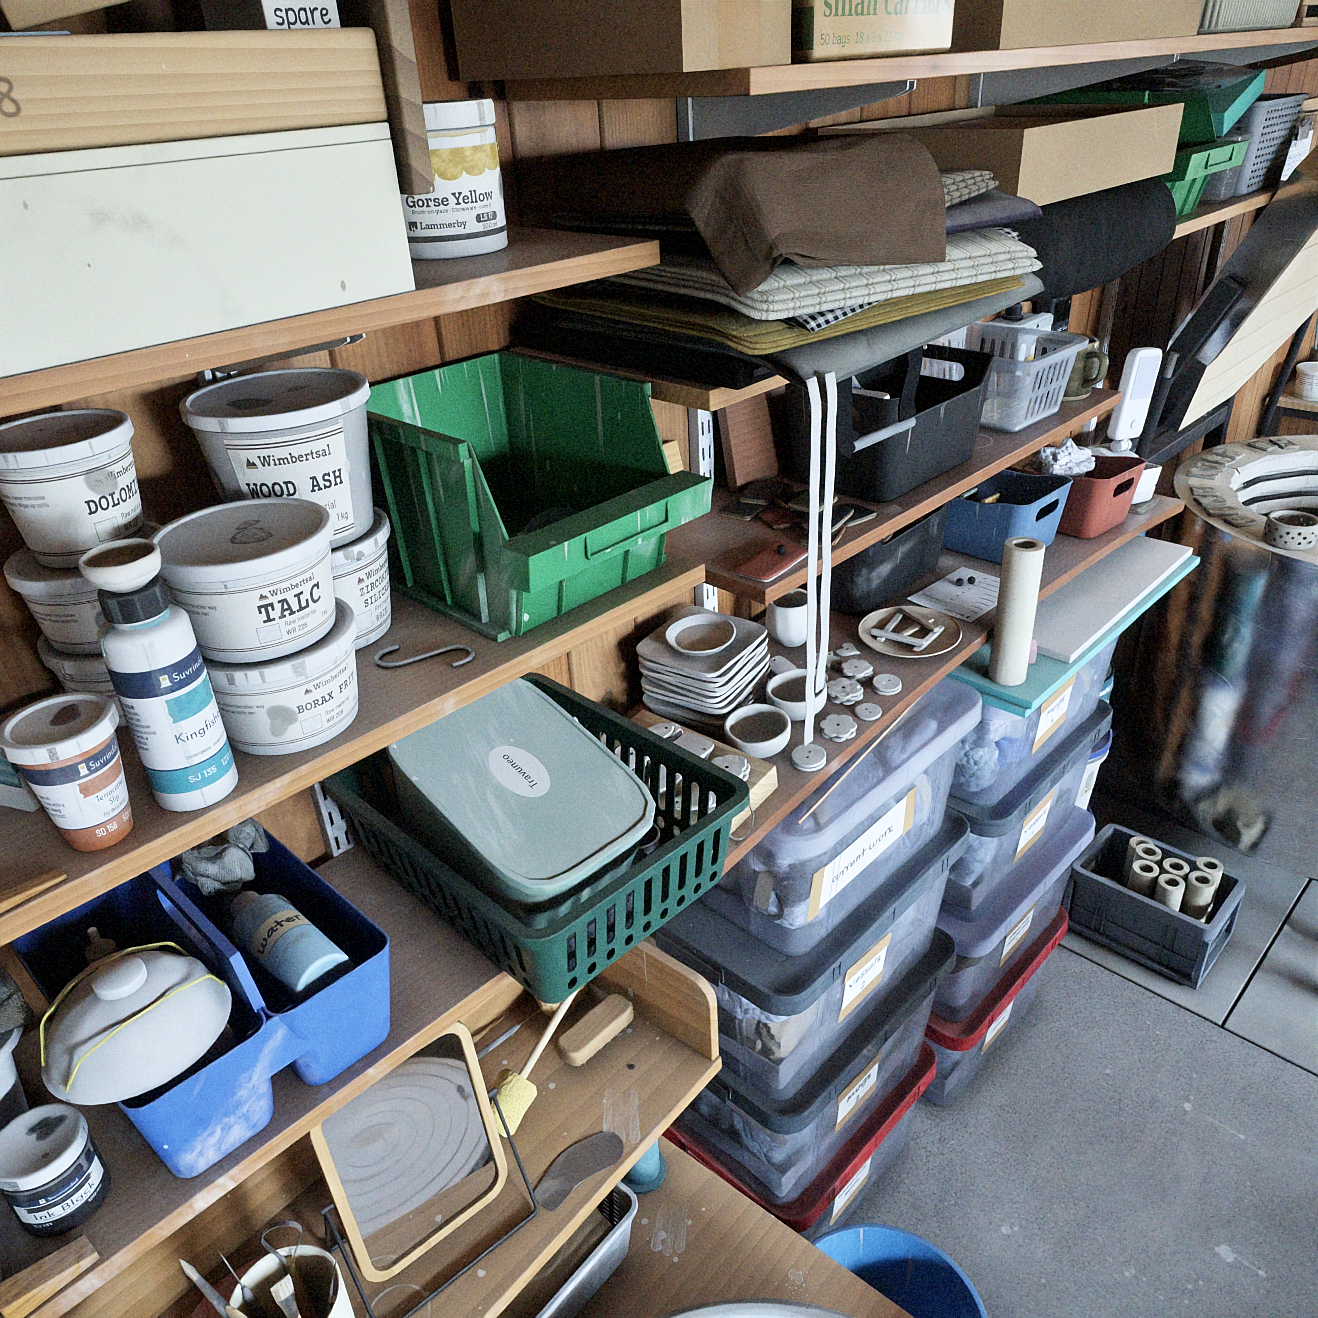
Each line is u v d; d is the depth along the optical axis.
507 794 0.893
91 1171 0.730
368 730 0.741
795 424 1.269
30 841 0.651
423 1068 0.892
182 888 0.933
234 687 0.683
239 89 0.547
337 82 0.583
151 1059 0.704
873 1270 1.479
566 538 0.786
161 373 0.560
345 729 0.744
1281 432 3.311
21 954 0.837
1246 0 1.368
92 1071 0.692
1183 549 1.732
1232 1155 1.795
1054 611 1.568
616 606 0.890
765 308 0.780
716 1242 1.133
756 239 0.741
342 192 0.603
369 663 0.825
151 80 0.517
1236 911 2.161
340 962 0.797
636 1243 1.136
